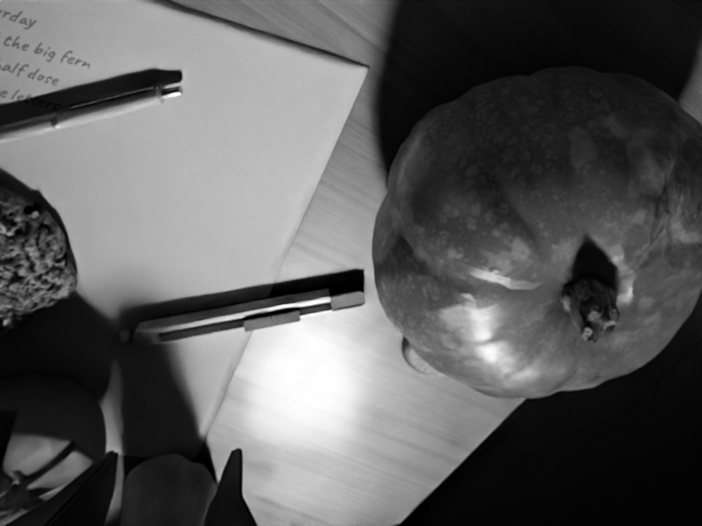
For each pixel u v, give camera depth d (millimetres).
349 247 384
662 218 292
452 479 1602
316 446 436
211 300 379
